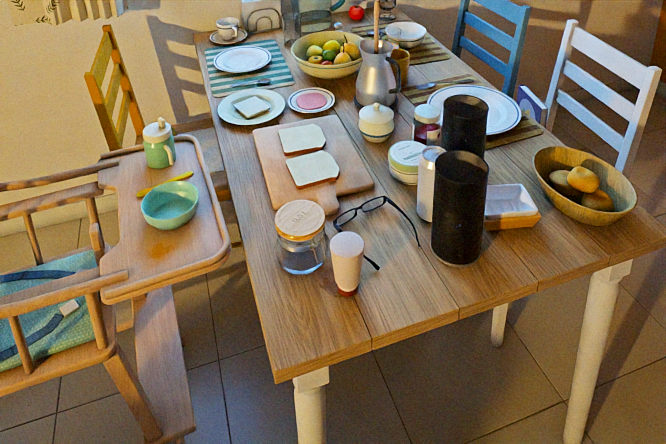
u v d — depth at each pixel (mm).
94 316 1084
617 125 2784
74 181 2190
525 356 1664
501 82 2772
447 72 1789
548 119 1917
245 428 1491
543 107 1726
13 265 2023
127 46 2077
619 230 1141
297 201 1093
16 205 1250
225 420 1510
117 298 998
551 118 1919
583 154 1285
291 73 1802
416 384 1592
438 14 2503
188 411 1232
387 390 1577
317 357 898
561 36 2803
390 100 1561
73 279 1056
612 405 1528
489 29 2128
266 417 1516
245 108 1578
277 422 1503
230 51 1923
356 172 1305
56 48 1993
